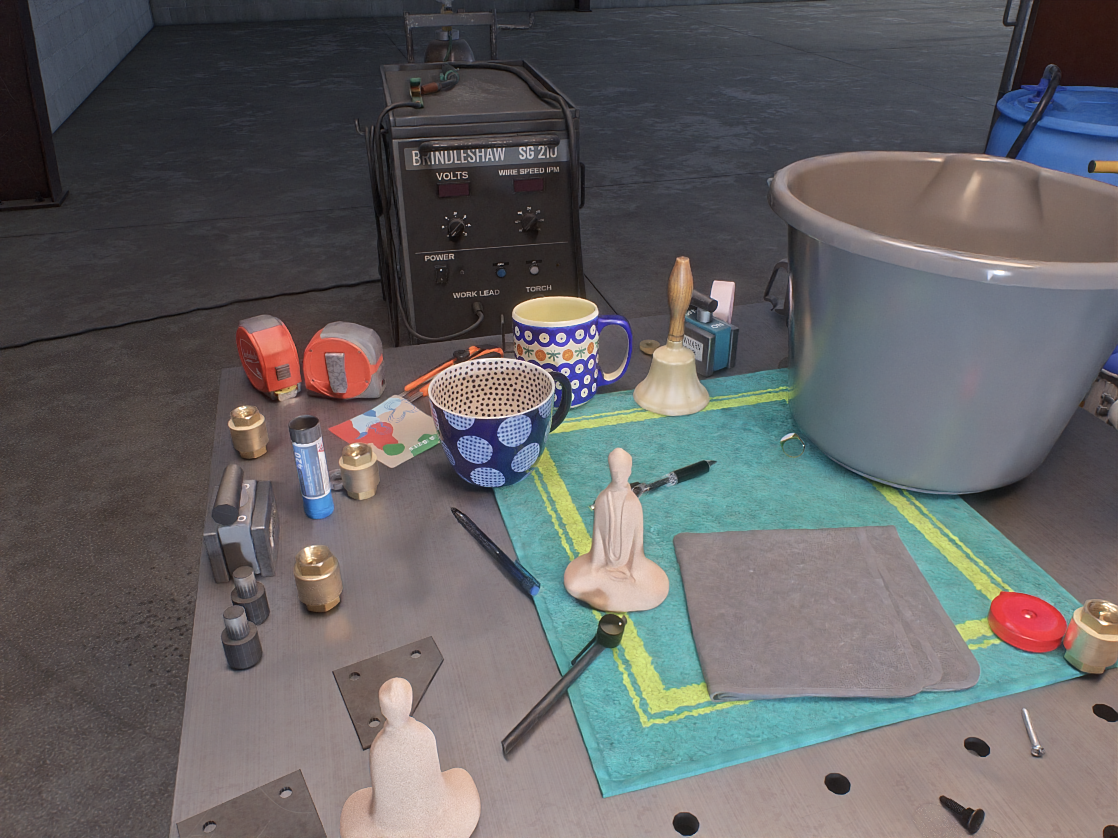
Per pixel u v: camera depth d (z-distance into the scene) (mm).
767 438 886
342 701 606
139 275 3631
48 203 4433
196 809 534
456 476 840
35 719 1667
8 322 3235
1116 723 585
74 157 5300
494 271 2357
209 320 3239
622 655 635
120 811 1498
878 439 770
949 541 743
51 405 2702
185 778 553
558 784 548
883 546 732
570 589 670
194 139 5677
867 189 910
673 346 919
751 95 6805
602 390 984
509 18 11201
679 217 4240
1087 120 1935
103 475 2372
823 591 679
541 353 900
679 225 4137
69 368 2915
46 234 4084
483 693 611
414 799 485
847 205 908
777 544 728
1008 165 897
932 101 6565
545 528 762
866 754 566
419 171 2184
